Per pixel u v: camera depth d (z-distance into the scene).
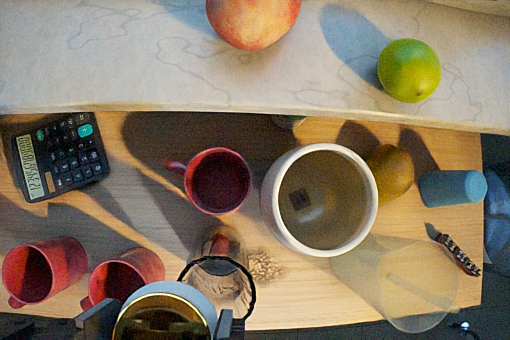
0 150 0.398
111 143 0.415
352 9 0.301
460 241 0.451
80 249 0.387
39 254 0.373
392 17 0.305
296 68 0.289
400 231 0.442
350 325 1.223
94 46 0.274
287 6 0.223
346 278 0.429
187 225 0.416
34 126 0.406
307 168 0.412
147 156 0.418
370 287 0.431
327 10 0.298
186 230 0.415
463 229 0.453
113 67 0.274
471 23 0.316
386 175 0.377
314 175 0.417
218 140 0.428
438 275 0.443
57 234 0.398
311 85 0.289
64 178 0.386
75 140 0.397
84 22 0.275
